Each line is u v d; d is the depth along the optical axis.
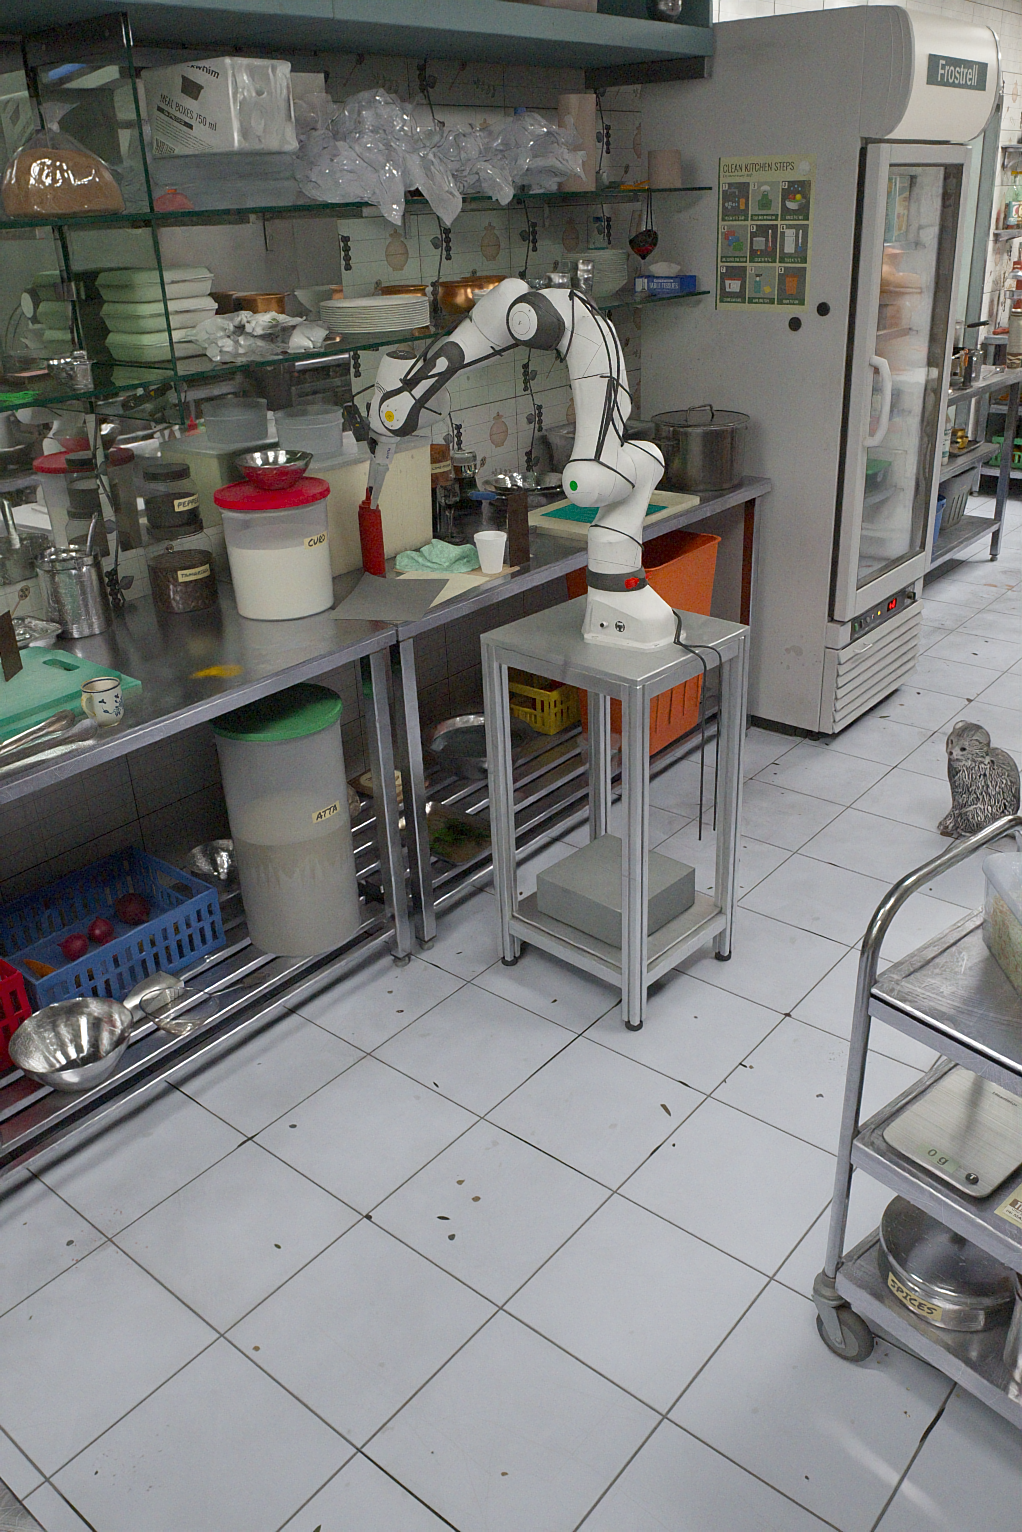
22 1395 1.891
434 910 2.953
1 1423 1.846
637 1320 1.985
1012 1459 1.731
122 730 2.111
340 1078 2.566
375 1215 2.215
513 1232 2.167
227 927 2.883
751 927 3.024
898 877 3.209
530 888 3.233
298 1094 2.525
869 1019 1.631
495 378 3.618
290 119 2.348
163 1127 2.447
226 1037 2.522
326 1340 1.972
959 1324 1.722
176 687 2.287
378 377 2.622
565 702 3.777
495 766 2.676
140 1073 2.602
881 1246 1.817
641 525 2.433
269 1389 1.891
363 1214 2.220
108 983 2.650
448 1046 2.650
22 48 2.311
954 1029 1.513
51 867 2.851
